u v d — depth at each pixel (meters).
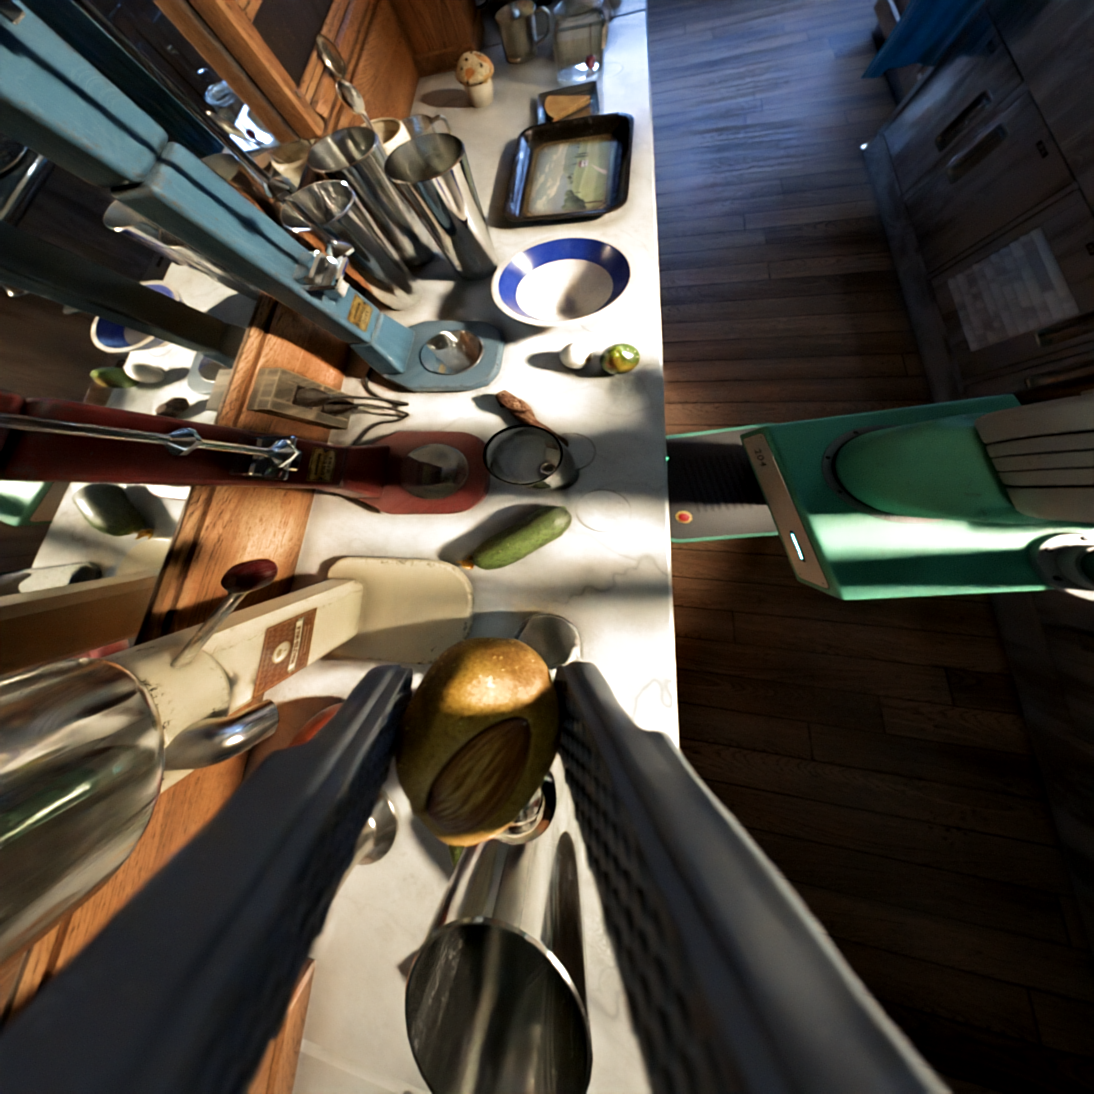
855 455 0.349
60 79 0.153
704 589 1.108
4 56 0.139
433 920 0.174
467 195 0.364
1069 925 0.778
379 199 0.405
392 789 0.334
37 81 0.147
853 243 1.358
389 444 0.420
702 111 1.716
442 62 0.657
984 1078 0.740
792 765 0.945
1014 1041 0.747
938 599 0.989
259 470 0.231
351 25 0.468
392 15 0.587
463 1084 0.153
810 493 0.376
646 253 0.460
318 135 0.419
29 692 0.139
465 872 0.189
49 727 0.130
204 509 0.325
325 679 0.377
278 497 0.393
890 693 0.950
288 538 0.407
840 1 1.757
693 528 0.939
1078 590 0.307
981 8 1.019
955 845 0.846
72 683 0.148
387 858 0.318
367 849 0.307
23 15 0.132
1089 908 0.767
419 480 0.394
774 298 1.354
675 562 1.147
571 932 0.169
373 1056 0.281
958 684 0.929
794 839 0.902
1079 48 0.809
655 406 0.396
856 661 0.984
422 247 0.497
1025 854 0.820
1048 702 0.842
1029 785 0.851
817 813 0.908
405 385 0.441
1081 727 0.780
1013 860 0.821
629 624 0.336
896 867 0.853
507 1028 0.170
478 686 0.066
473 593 0.373
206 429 0.216
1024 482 0.222
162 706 0.169
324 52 0.412
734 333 1.343
